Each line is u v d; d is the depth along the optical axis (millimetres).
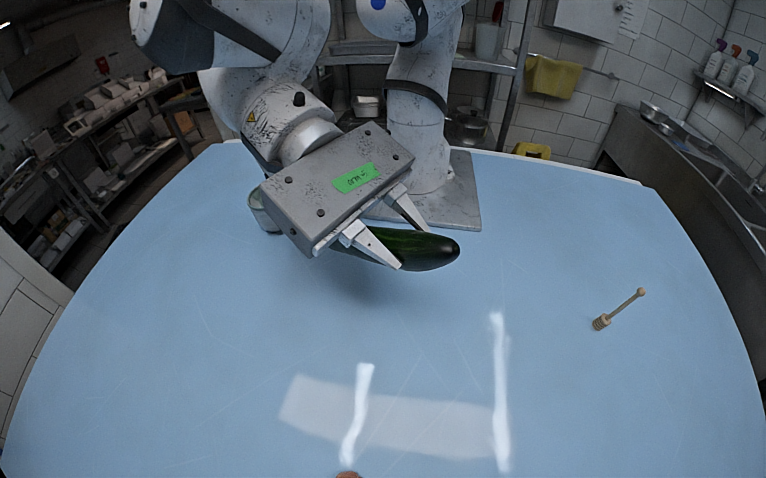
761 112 396
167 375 255
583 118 1227
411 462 211
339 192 196
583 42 920
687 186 656
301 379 275
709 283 321
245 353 292
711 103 733
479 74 1205
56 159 1004
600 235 431
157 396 232
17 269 253
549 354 285
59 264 1329
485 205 491
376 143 234
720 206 490
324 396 262
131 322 301
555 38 955
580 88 1105
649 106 884
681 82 827
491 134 1230
